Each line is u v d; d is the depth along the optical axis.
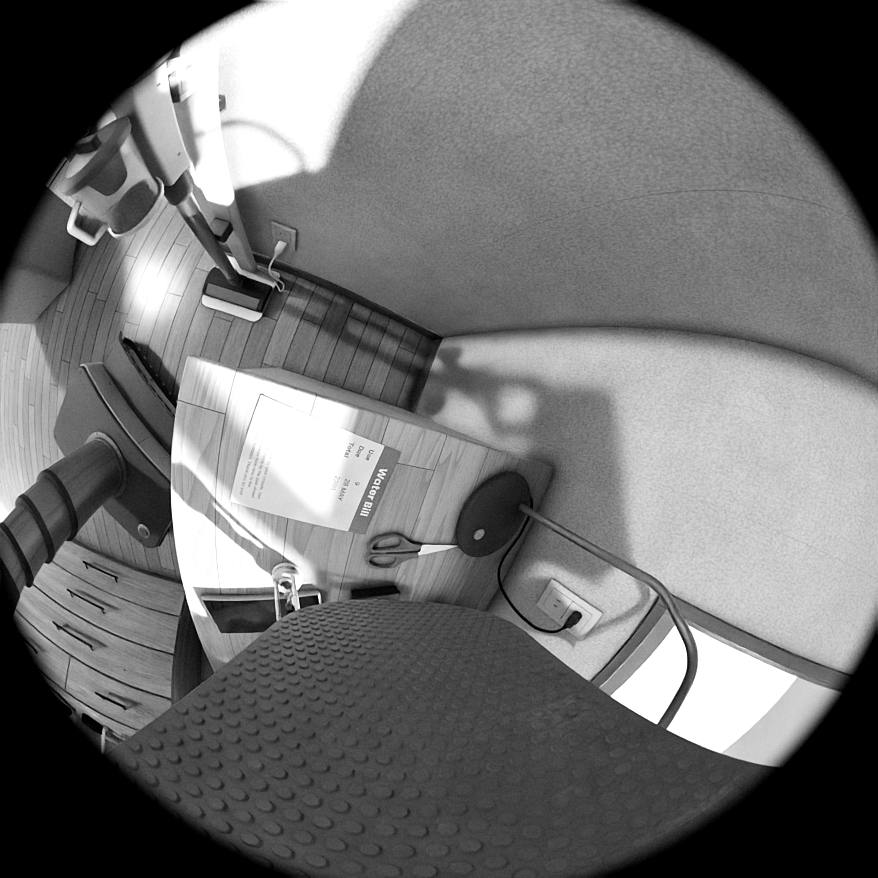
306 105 0.081
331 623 0.071
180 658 0.281
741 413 0.202
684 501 0.259
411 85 0.075
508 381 0.617
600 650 0.271
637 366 0.363
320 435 0.207
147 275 0.304
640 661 0.252
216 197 0.176
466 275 0.455
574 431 0.446
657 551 0.270
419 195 0.256
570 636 0.323
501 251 0.342
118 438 0.268
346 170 0.211
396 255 0.445
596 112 0.063
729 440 0.216
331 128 0.128
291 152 0.158
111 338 0.271
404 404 1.000
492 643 0.066
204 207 0.236
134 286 0.280
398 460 0.259
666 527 0.271
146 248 0.255
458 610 0.097
